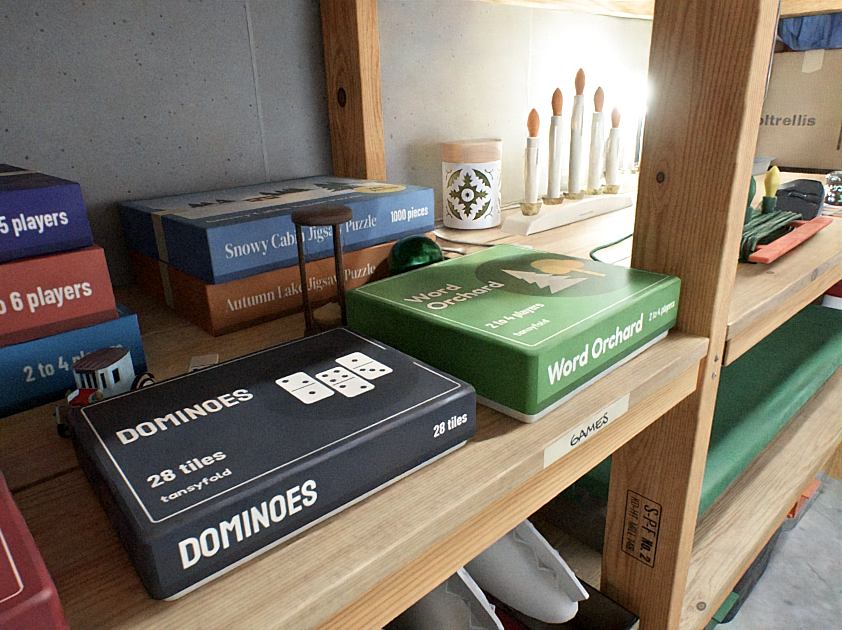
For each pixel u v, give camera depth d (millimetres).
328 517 327
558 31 1228
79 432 341
